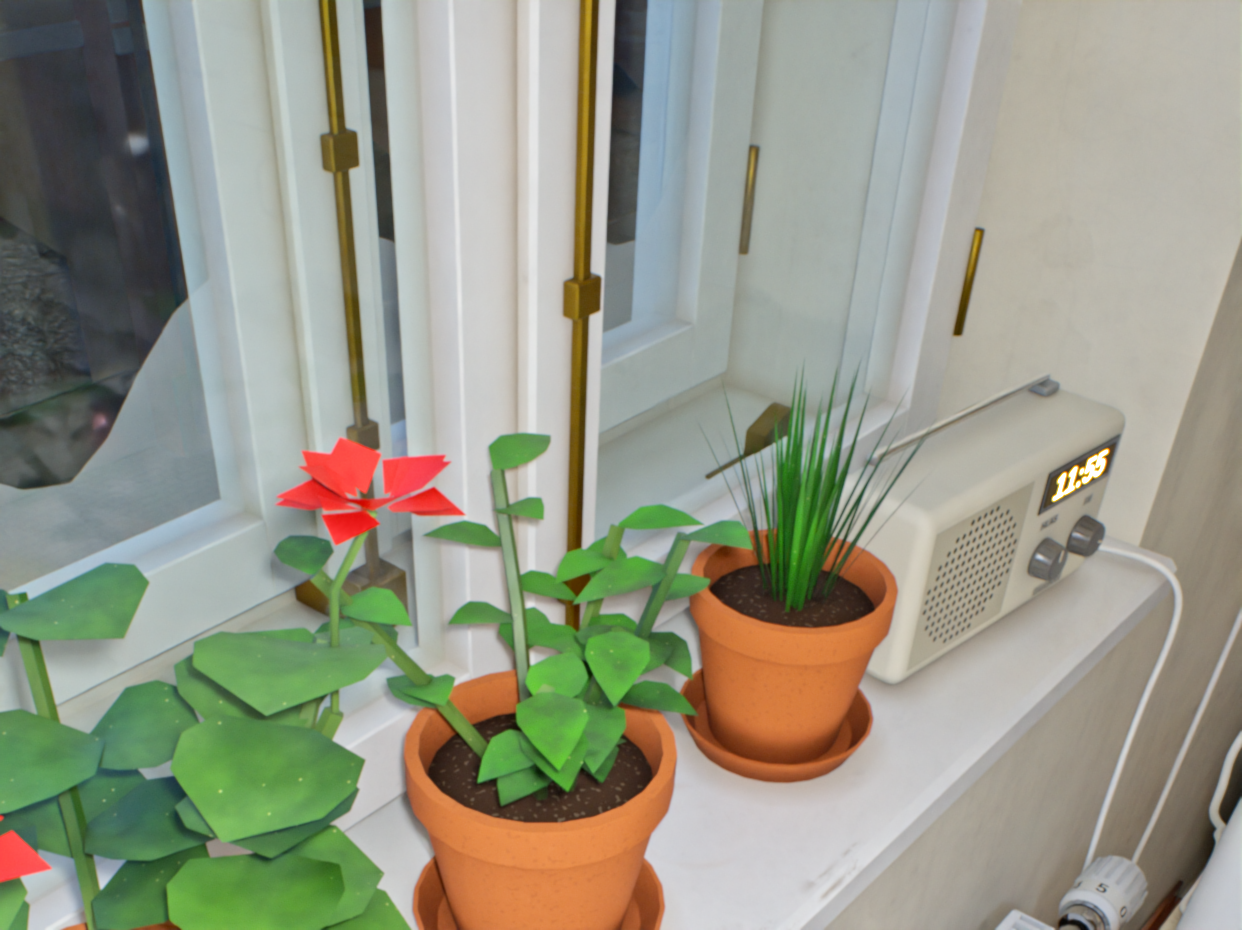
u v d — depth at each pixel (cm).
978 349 99.9
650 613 56.6
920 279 91.6
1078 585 94.5
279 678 39.2
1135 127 86.1
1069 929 108.6
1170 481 98.4
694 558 83.4
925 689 84.7
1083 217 90.8
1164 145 85.6
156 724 46.3
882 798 76.7
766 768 75.9
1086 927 109.0
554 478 67.1
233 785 39.6
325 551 55.8
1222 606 133.8
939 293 92.6
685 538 53.7
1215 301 88.2
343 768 39.6
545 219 58.6
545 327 61.7
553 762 46.5
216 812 39.2
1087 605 92.6
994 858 108.2
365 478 39.2
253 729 41.0
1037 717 86.7
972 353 100.3
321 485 38.7
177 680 43.6
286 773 39.9
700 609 73.0
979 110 85.6
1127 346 93.1
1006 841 108.7
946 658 87.3
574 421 65.5
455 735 64.3
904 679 83.9
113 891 46.2
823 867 72.3
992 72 84.8
